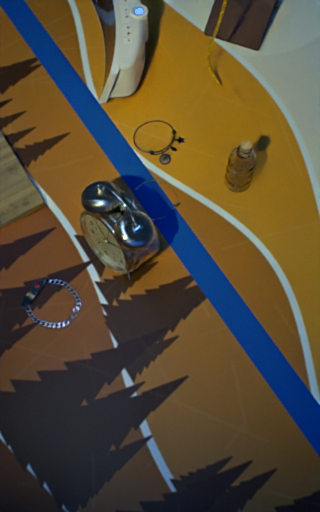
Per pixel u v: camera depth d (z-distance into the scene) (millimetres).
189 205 867
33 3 1010
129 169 889
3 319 801
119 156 897
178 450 739
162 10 1005
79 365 778
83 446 740
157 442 742
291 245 844
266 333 795
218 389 767
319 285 821
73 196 872
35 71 957
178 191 875
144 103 934
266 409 758
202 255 837
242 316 804
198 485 724
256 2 961
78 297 812
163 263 833
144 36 899
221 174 886
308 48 976
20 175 869
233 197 872
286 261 834
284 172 888
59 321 801
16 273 826
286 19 999
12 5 1008
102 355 783
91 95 939
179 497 719
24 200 854
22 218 858
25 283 821
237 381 771
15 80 950
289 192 875
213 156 898
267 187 879
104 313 805
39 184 879
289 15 1002
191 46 977
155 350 786
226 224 856
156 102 935
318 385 770
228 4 969
